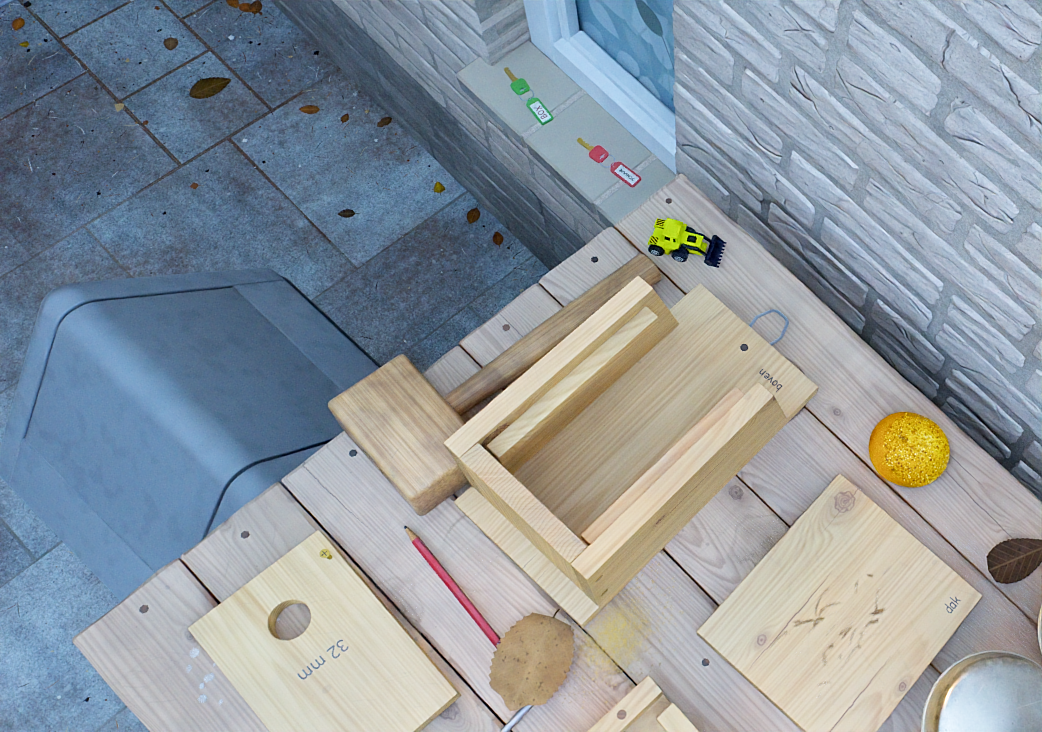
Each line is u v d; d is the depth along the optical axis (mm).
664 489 836
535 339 978
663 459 863
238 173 2119
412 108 2041
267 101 2191
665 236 1053
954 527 1004
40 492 1204
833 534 965
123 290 1176
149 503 1133
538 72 1576
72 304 1124
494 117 1570
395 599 904
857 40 884
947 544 998
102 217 2041
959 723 850
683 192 1100
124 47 2189
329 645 864
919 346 1186
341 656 863
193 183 2095
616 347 895
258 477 1086
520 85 1562
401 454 892
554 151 1533
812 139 1049
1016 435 1158
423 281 2090
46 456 1183
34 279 1974
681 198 1097
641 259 1034
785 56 984
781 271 1082
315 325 1335
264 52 2235
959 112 852
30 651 1736
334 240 2095
